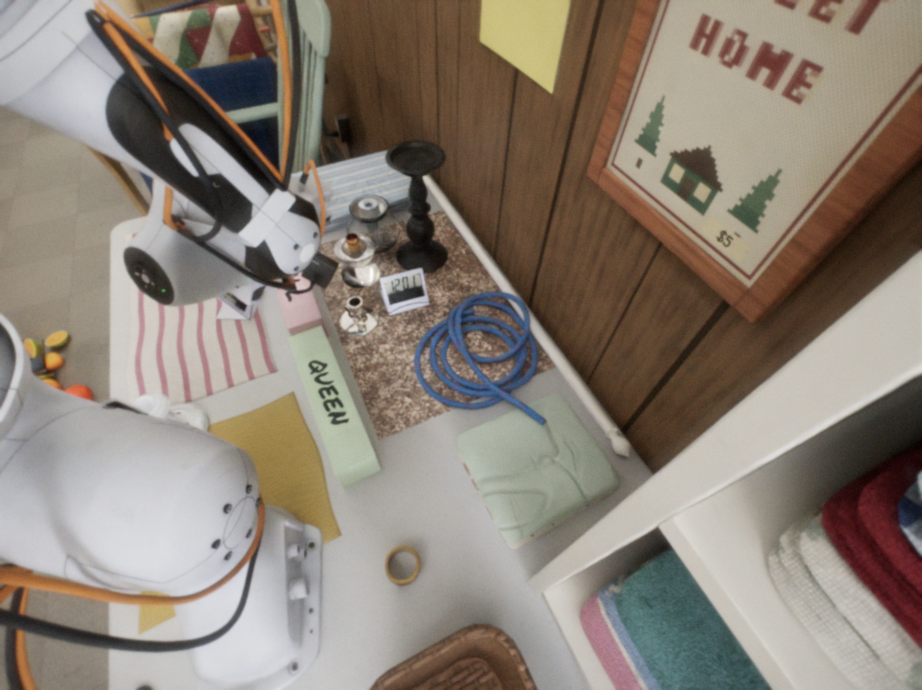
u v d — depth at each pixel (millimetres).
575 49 517
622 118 449
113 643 228
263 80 1499
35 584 221
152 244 439
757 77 320
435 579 565
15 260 1957
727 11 323
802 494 220
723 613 201
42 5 225
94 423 281
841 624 174
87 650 1114
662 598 345
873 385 111
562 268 709
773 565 196
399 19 976
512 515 580
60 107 259
